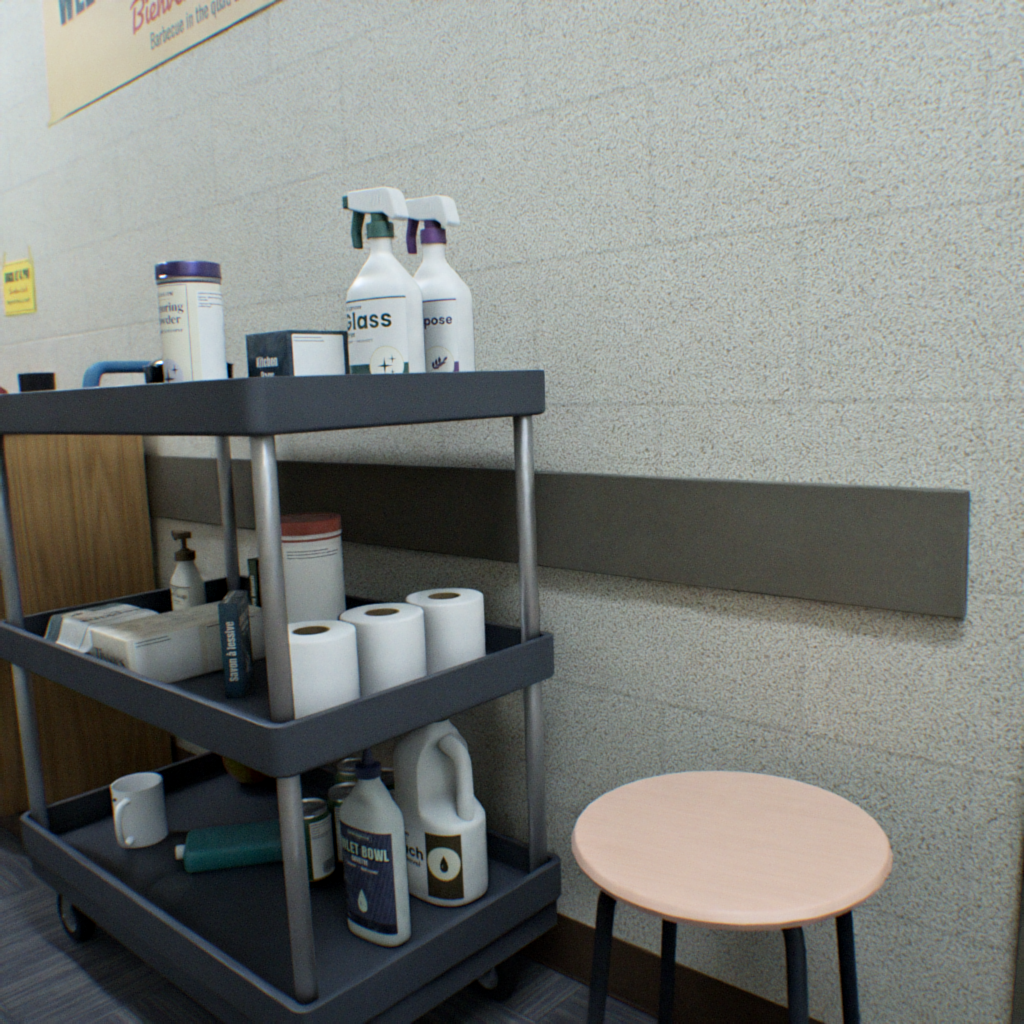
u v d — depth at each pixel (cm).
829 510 108.5
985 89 93.3
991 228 94.7
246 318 182.5
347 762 156.0
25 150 239.7
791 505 111.5
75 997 144.2
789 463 112.6
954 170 96.2
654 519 124.5
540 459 138.1
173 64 189.2
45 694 198.8
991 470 97.7
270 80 168.8
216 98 180.7
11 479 191.1
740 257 113.4
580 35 124.2
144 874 144.5
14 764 194.6
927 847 107.0
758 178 110.6
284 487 178.4
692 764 127.2
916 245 99.8
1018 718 98.8
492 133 136.3
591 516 131.3
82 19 211.8
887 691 108.1
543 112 129.9
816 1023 118.8
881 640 107.8
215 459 193.2
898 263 101.3
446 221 121.5
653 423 124.6
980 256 95.7
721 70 111.8
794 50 105.7
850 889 84.9
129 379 216.4
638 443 126.5
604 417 129.6
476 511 145.8
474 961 125.2
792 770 117.4
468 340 123.5
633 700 132.5
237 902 135.8
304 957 105.0
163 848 152.9
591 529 131.6
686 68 114.8
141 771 216.2
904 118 98.8
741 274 113.6
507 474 140.6
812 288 108.0
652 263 121.6
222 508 178.7
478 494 145.1
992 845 102.1
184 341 111.2
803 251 108.2
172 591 160.4
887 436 104.5
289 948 124.0
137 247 207.0
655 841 95.7
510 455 141.8
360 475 163.1
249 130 174.7
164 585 217.4
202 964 117.3
